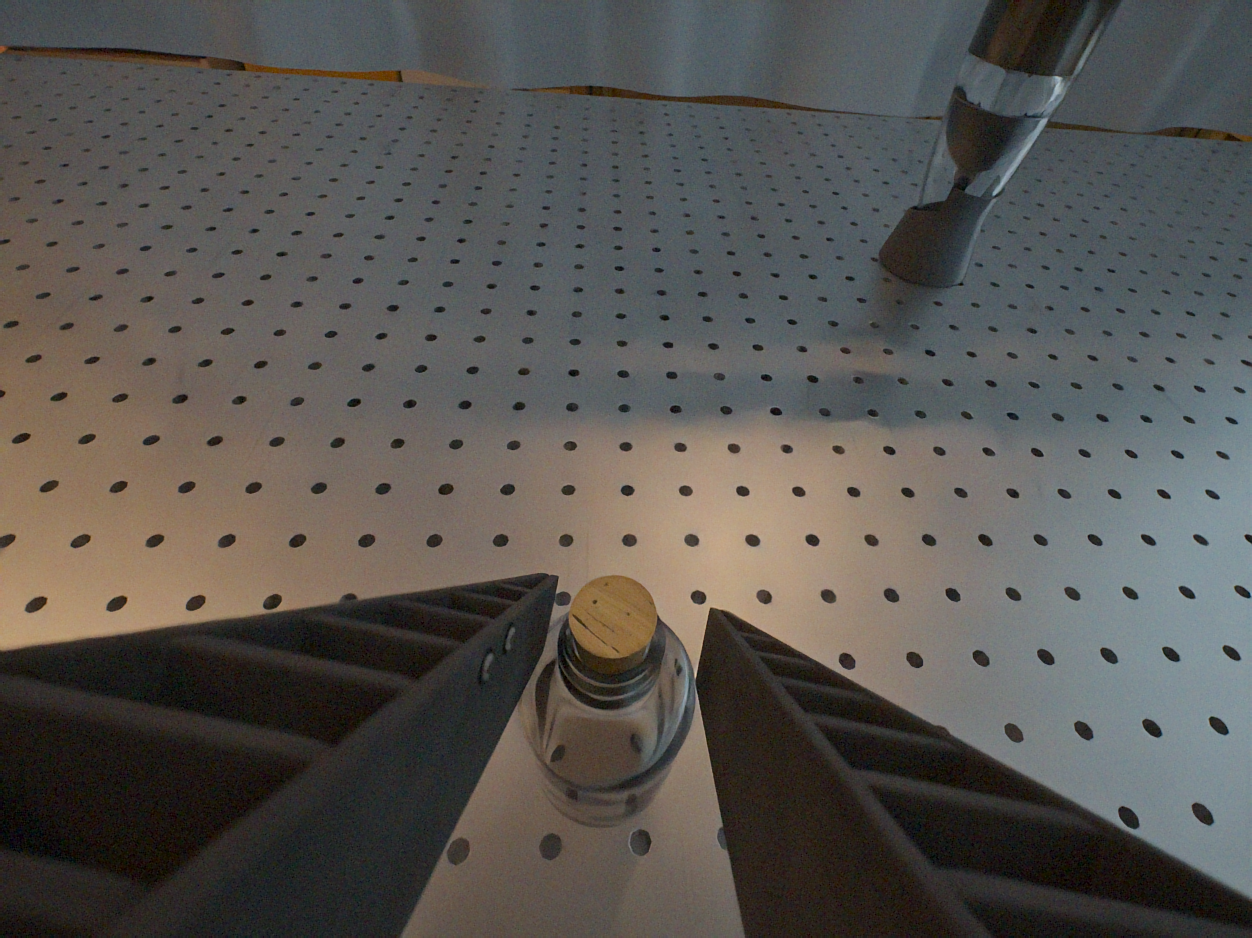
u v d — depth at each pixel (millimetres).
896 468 259
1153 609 221
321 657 58
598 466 246
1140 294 381
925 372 307
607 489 238
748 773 68
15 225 331
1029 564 230
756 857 59
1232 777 182
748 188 441
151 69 506
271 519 217
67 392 250
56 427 237
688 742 176
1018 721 188
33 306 286
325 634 58
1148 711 194
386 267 333
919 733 64
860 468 257
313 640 58
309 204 373
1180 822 172
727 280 352
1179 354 338
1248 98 610
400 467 238
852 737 58
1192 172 541
